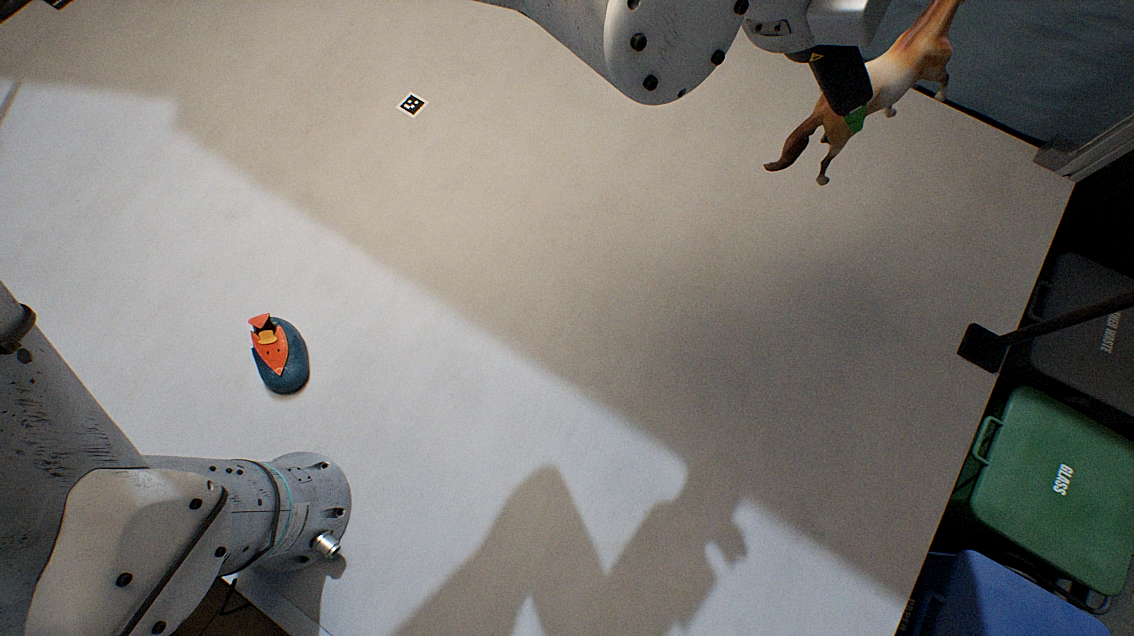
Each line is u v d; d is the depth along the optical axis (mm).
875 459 705
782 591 653
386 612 642
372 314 767
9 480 237
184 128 870
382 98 893
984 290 787
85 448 269
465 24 947
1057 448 1123
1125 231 1514
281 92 895
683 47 276
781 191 840
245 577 656
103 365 739
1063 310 1228
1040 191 843
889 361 750
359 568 657
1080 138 842
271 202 826
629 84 279
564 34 298
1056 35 741
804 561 664
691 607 646
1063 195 841
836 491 692
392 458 701
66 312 764
